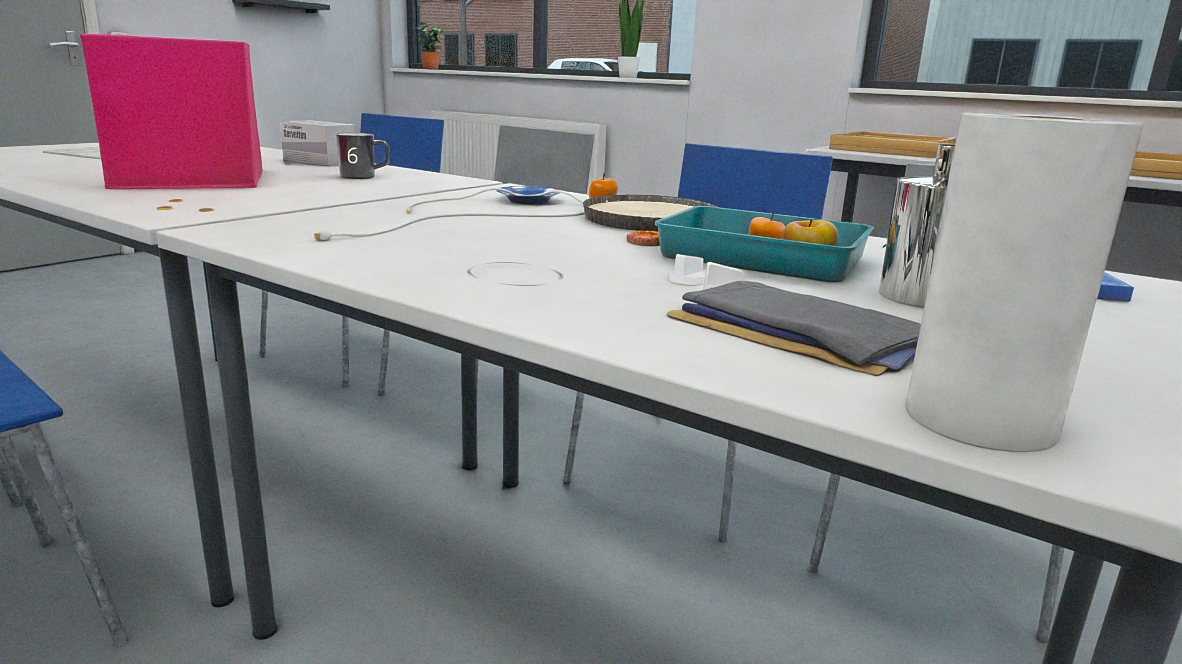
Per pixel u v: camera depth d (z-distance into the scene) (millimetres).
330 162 1906
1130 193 2403
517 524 1738
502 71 4619
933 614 1497
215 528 1389
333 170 1840
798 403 615
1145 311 916
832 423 581
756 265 1026
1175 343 802
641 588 1538
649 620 1449
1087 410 624
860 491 1937
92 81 1397
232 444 1238
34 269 3612
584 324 787
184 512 1733
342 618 1422
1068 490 497
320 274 934
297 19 4459
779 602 1513
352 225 1224
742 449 2132
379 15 4912
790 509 1843
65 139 3629
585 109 4179
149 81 1425
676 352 718
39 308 3068
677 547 1677
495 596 1498
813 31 3381
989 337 530
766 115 3597
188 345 1272
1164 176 2402
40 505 1738
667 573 1588
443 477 1925
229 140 1499
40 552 1575
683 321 810
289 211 1326
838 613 1489
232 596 1457
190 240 1080
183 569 1540
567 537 1697
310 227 1196
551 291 901
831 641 1413
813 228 1008
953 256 543
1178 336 826
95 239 3831
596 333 761
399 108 5023
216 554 1404
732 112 3692
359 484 1877
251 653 1330
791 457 657
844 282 994
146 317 3012
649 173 4042
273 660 1316
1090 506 487
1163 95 2838
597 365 697
